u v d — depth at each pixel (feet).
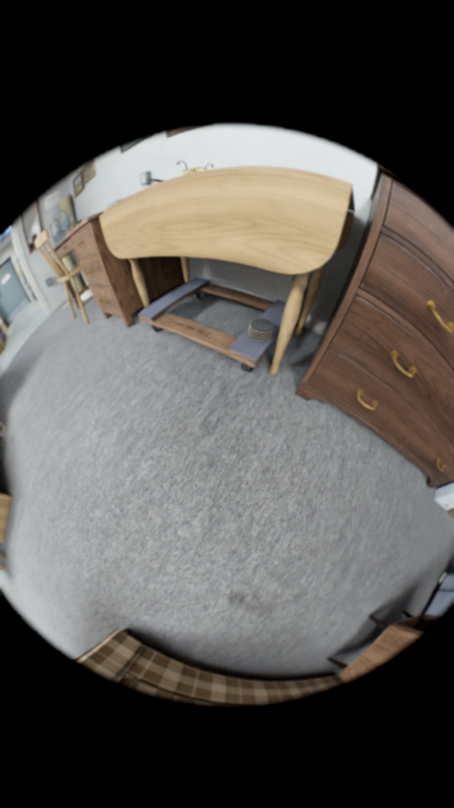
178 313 3.118
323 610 1.100
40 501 1.512
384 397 1.462
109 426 2.109
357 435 2.110
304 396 2.274
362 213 0.749
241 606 1.230
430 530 1.302
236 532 1.644
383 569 1.233
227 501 1.787
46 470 1.748
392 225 0.293
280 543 1.582
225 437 2.089
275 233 0.792
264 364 2.559
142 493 1.780
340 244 1.330
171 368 2.509
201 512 1.729
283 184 0.398
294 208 0.553
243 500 1.793
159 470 1.904
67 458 1.873
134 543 1.517
